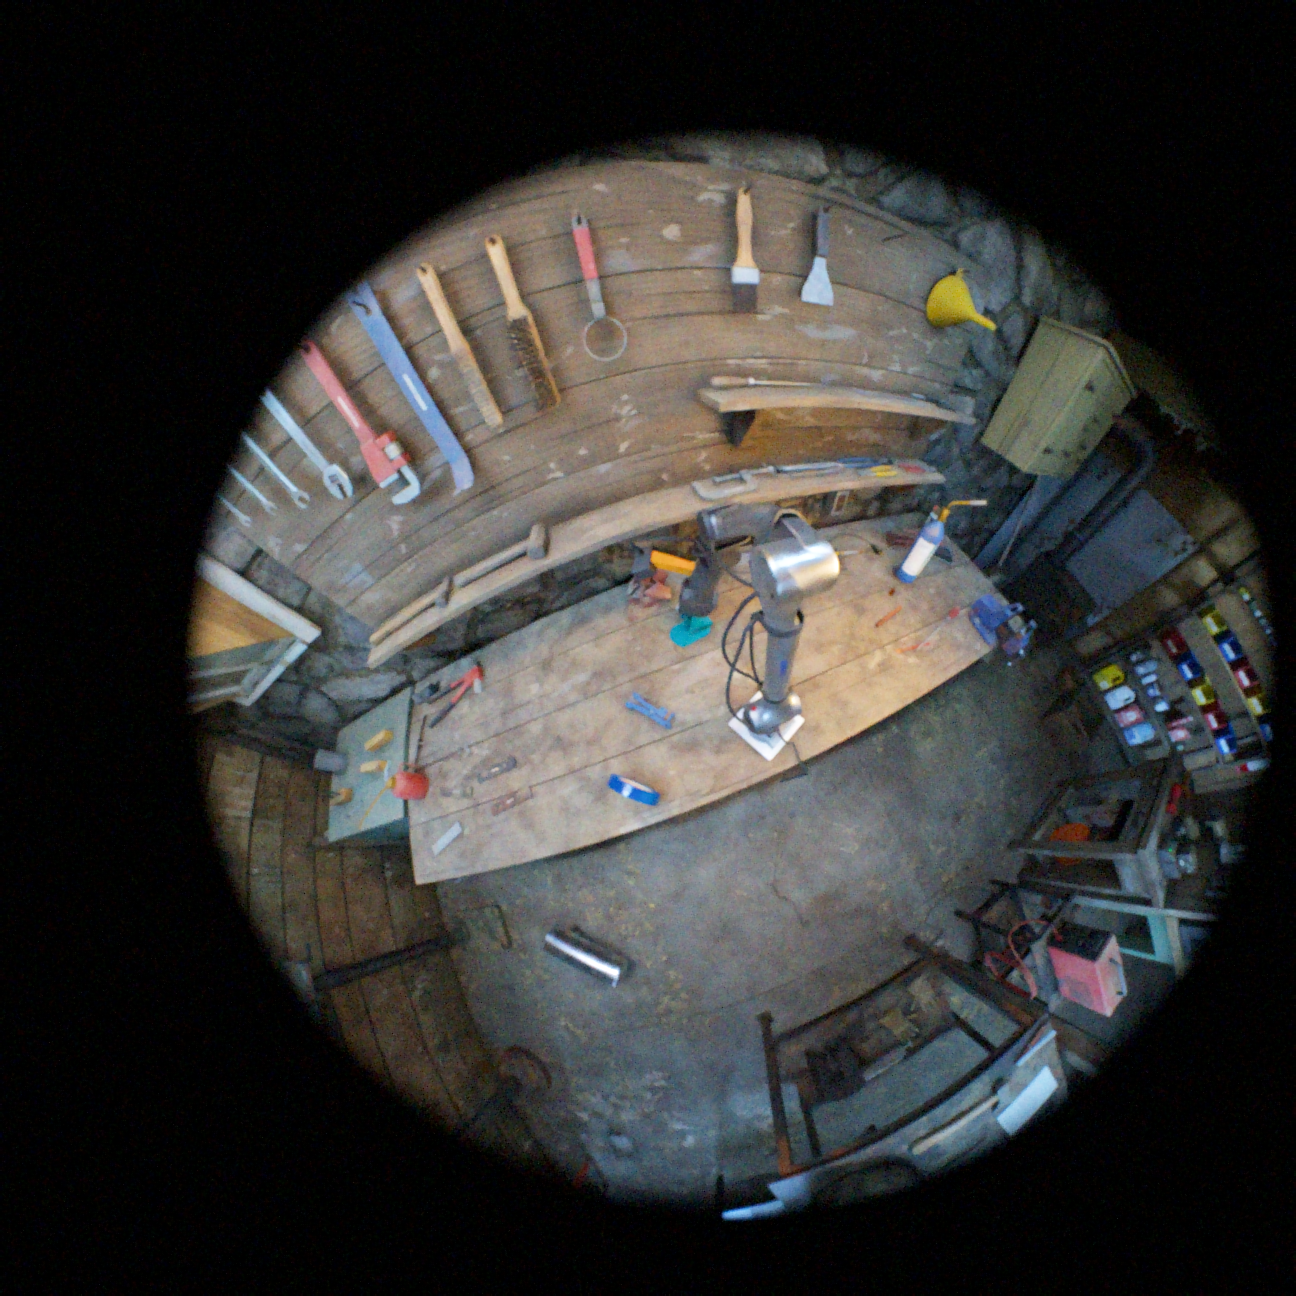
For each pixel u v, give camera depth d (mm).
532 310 200
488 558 546
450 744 631
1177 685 826
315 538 232
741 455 621
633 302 251
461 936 875
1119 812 802
